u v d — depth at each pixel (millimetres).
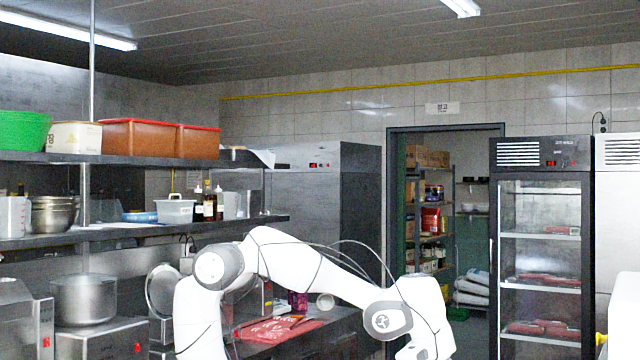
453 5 3323
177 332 1403
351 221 4822
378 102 5372
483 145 7557
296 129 5795
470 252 7627
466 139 7665
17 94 3985
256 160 3576
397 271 5446
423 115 5163
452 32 4129
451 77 5044
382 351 5332
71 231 2547
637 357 340
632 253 3745
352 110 5499
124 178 5988
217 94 6277
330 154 4700
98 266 2752
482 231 7555
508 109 4811
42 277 2507
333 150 4687
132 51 4776
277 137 5902
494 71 4868
